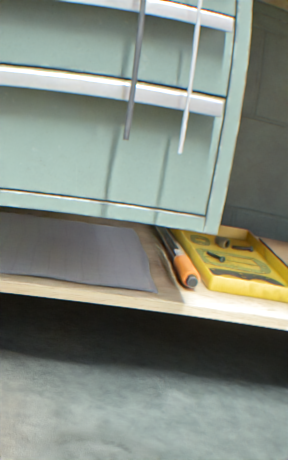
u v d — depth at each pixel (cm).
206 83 69.9
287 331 143.0
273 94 129.6
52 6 66.8
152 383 113.2
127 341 128.0
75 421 99.7
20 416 99.6
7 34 69.2
